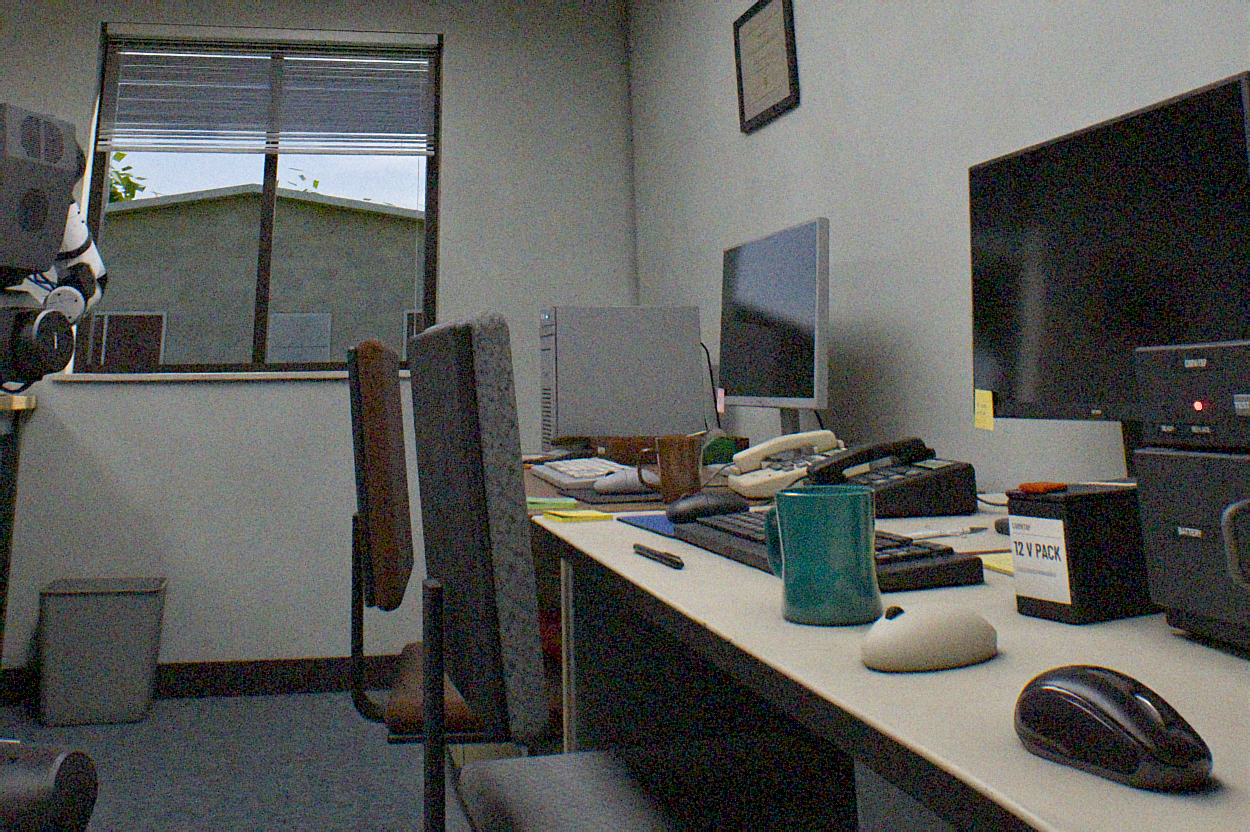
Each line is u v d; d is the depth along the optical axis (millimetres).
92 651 3276
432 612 1286
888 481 1593
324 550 3727
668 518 1549
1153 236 1301
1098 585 872
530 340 4050
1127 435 1367
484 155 4215
